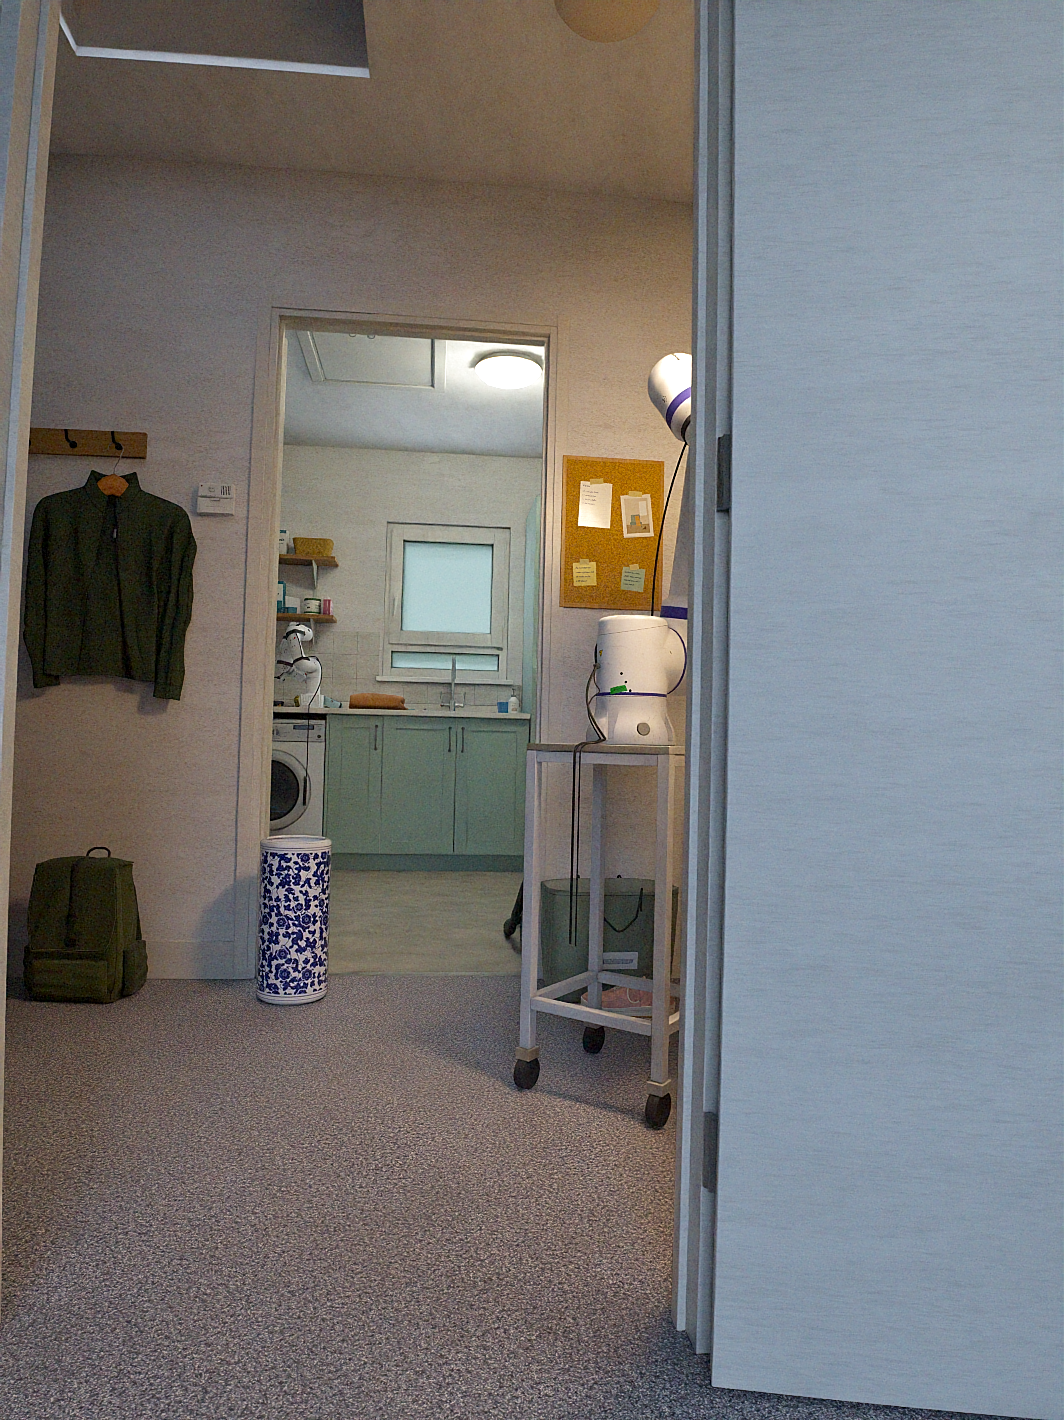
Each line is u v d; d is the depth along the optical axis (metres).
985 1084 1.000
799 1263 1.023
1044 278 1.021
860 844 1.031
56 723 2.758
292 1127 1.735
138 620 2.746
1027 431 1.019
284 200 2.883
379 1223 1.395
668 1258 1.317
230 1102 1.843
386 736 5.137
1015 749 1.008
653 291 3.008
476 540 5.860
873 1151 1.015
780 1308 1.024
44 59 1.110
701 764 1.166
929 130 1.047
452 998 2.646
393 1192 1.495
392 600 5.789
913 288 1.044
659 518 2.970
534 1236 1.370
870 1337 1.008
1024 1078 0.994
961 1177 1.000
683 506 2.074
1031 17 1.033
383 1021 2.412
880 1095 1.017
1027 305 1.023
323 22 2.462
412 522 5.807
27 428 1.119
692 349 1.213
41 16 1.110
